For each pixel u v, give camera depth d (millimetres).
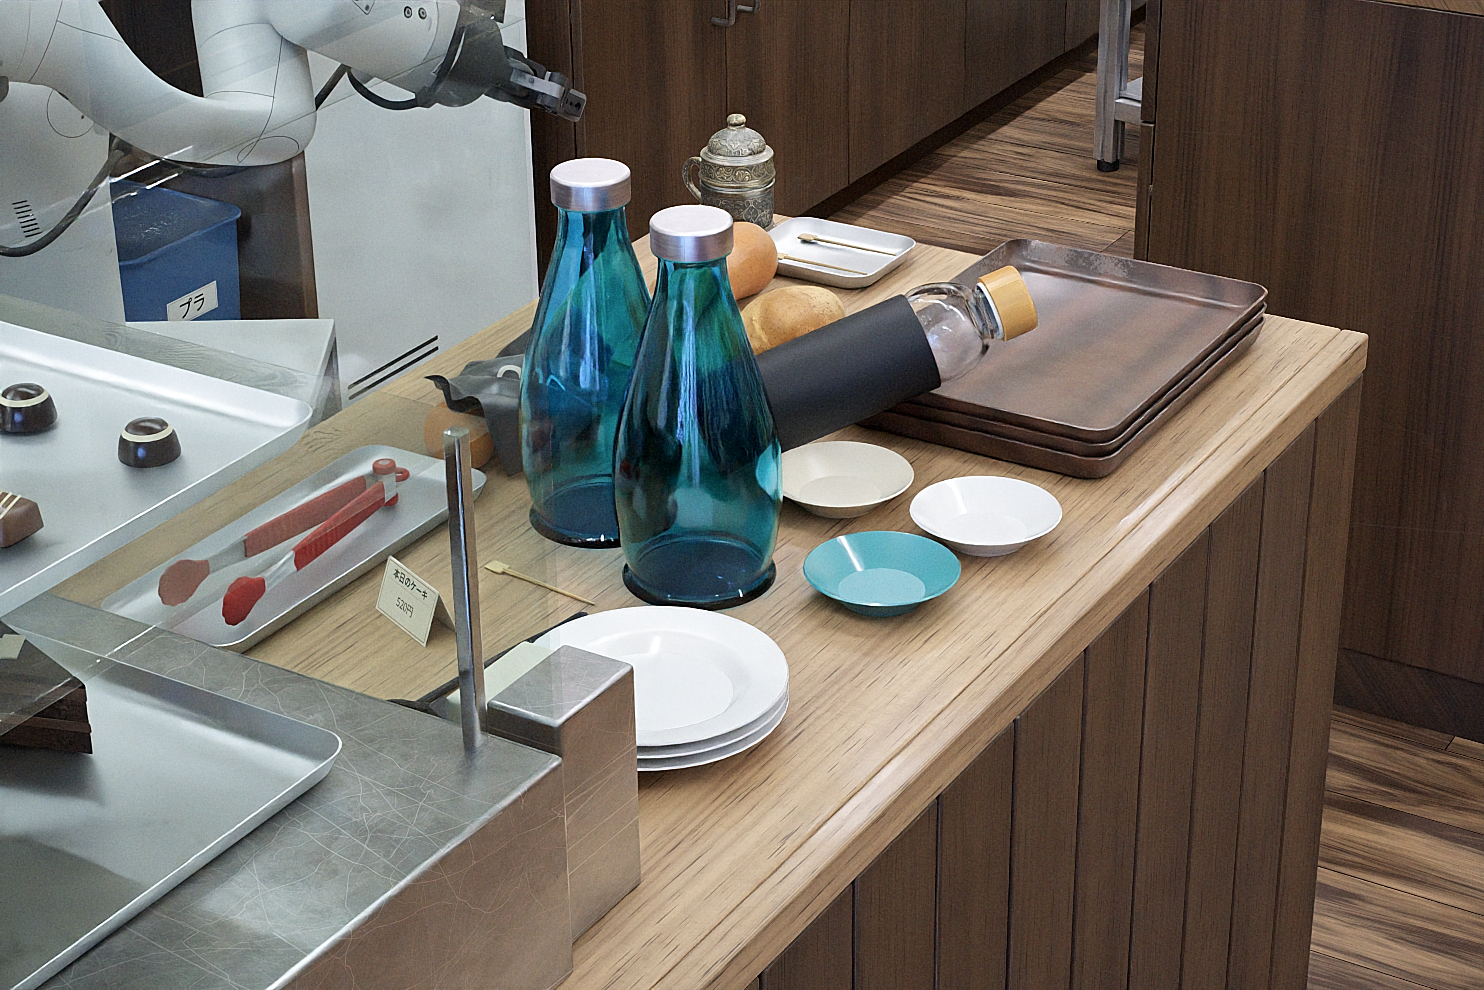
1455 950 2961
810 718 1654
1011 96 5453
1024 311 1929
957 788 1655
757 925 1468
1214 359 2053
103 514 1217
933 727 1644
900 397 1929
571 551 1848
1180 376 2000
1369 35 3059
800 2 4540
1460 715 3329
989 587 1797
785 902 1488
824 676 1698
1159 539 1857
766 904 1485
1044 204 4961
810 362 1911
